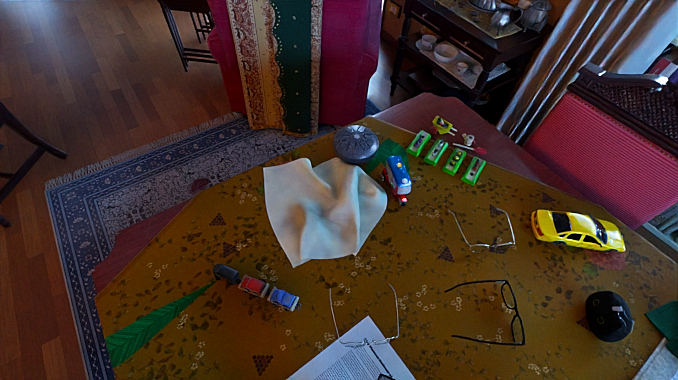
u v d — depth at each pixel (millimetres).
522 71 1951
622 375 714
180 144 2049
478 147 1080
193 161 1976
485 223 923
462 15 1759
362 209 925
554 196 994
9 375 1298
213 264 808
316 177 945
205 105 2279
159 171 1918
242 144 2079
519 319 728
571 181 1141
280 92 1843
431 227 905
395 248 861
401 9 2584
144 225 861
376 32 1861
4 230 1654
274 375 676
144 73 2445
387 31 2828
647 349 749
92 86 2327
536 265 856
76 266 1563
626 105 990
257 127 2136
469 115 1193
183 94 2333
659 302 816
